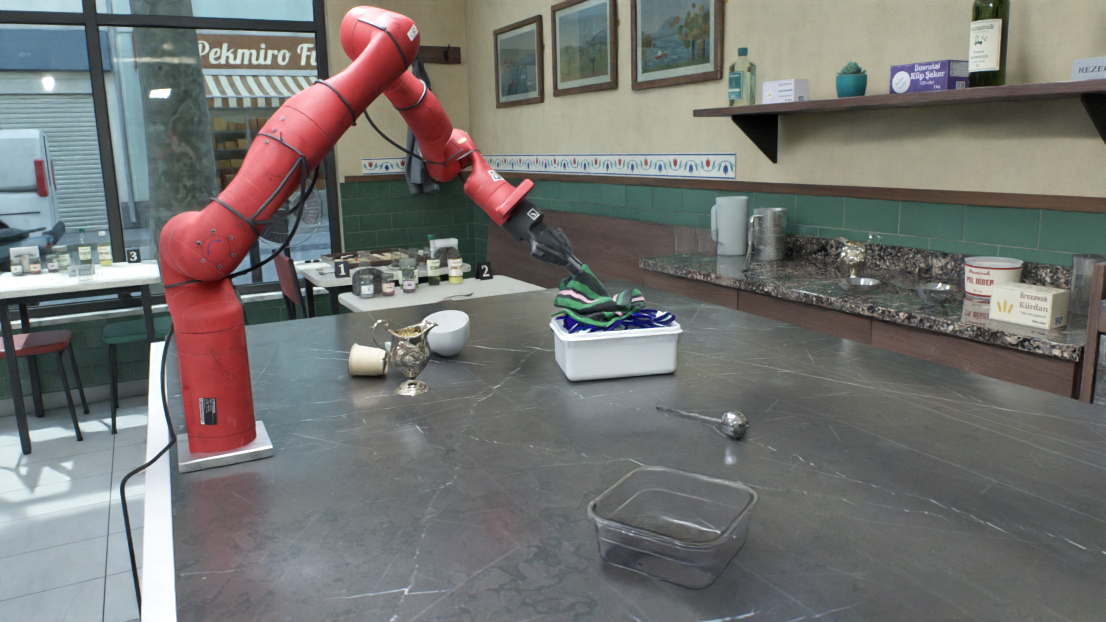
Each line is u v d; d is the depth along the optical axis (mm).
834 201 2371
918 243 2127
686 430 1129
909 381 1322
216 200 1004
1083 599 681
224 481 991
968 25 1924
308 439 1132
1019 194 1852
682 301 2048
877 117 2198
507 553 799
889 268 2190
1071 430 1078
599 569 764
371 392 1347
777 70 2516
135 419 3744
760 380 1354
